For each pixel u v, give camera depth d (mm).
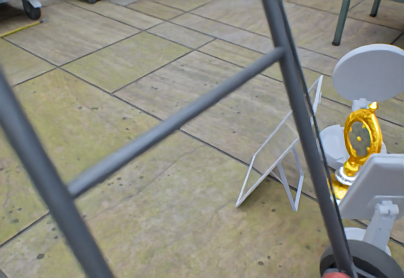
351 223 890
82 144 1110
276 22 475
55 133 1148
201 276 784
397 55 878
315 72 1442
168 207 927
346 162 915
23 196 953
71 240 296
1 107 258
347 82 971
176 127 366
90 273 308
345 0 1500
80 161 1052
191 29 1756
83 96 1307
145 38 1669
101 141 1120
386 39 1670
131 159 332
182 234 865
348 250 613
